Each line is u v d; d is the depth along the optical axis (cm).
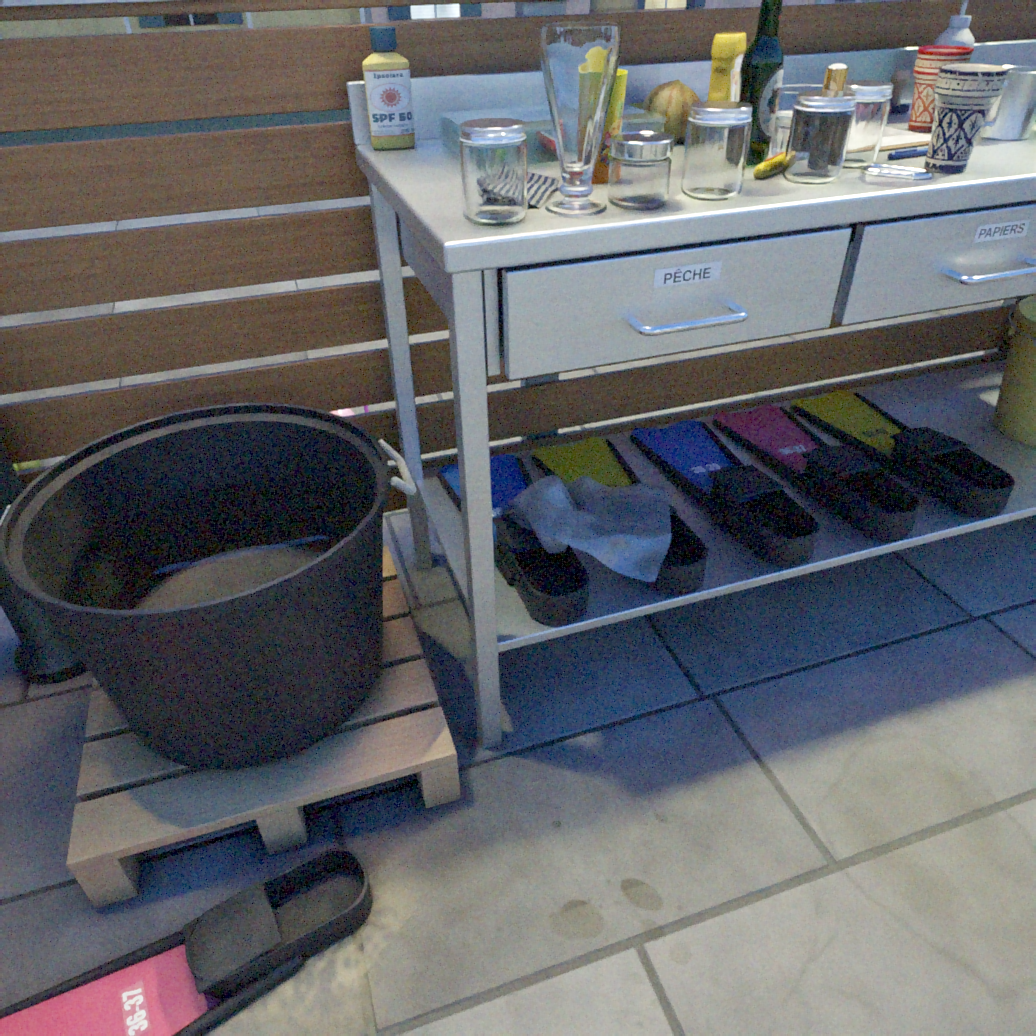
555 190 99.1
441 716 125.8
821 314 102.9
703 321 92.8
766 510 149.5
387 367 153.6
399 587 152.0
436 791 123.9
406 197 97.7
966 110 97.4
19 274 124.4
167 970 105.5
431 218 89.4
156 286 131.9
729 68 116.4
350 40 121.1
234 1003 100.9
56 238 123.3
